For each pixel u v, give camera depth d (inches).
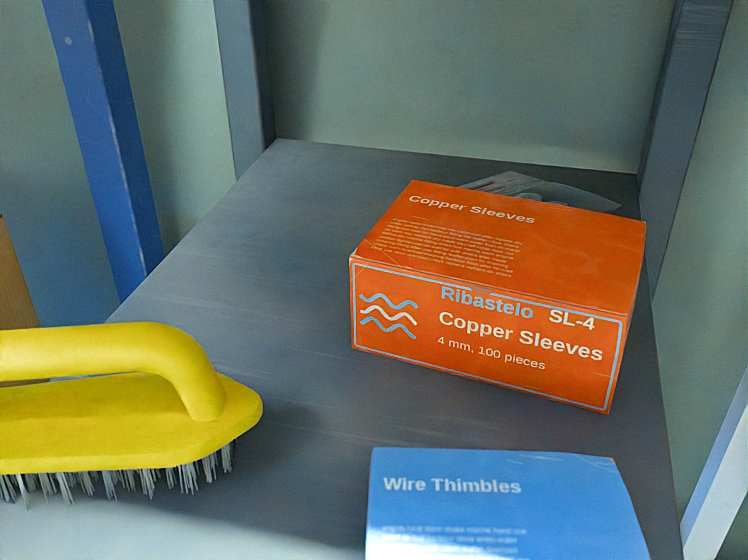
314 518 13.58
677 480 35.44
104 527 13.44
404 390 16.50
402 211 17.98
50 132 33.08
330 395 16.36
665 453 14.96
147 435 13.43
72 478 14.00
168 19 28.69
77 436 13.42
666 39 24.74
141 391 14.42
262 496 14.01
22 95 32.35
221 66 26.36
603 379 15.40
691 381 32.09
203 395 13.43
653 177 24.71
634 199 24.38
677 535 13.32
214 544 13.12
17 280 29.31
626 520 11.25
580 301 14.79
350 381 16.75
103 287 37.71
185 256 21.32
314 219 23.21
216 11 25.23
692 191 27.39
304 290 19.85
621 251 16.40
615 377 15.26
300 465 14.65
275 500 13.93
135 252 30.25
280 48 28.21
